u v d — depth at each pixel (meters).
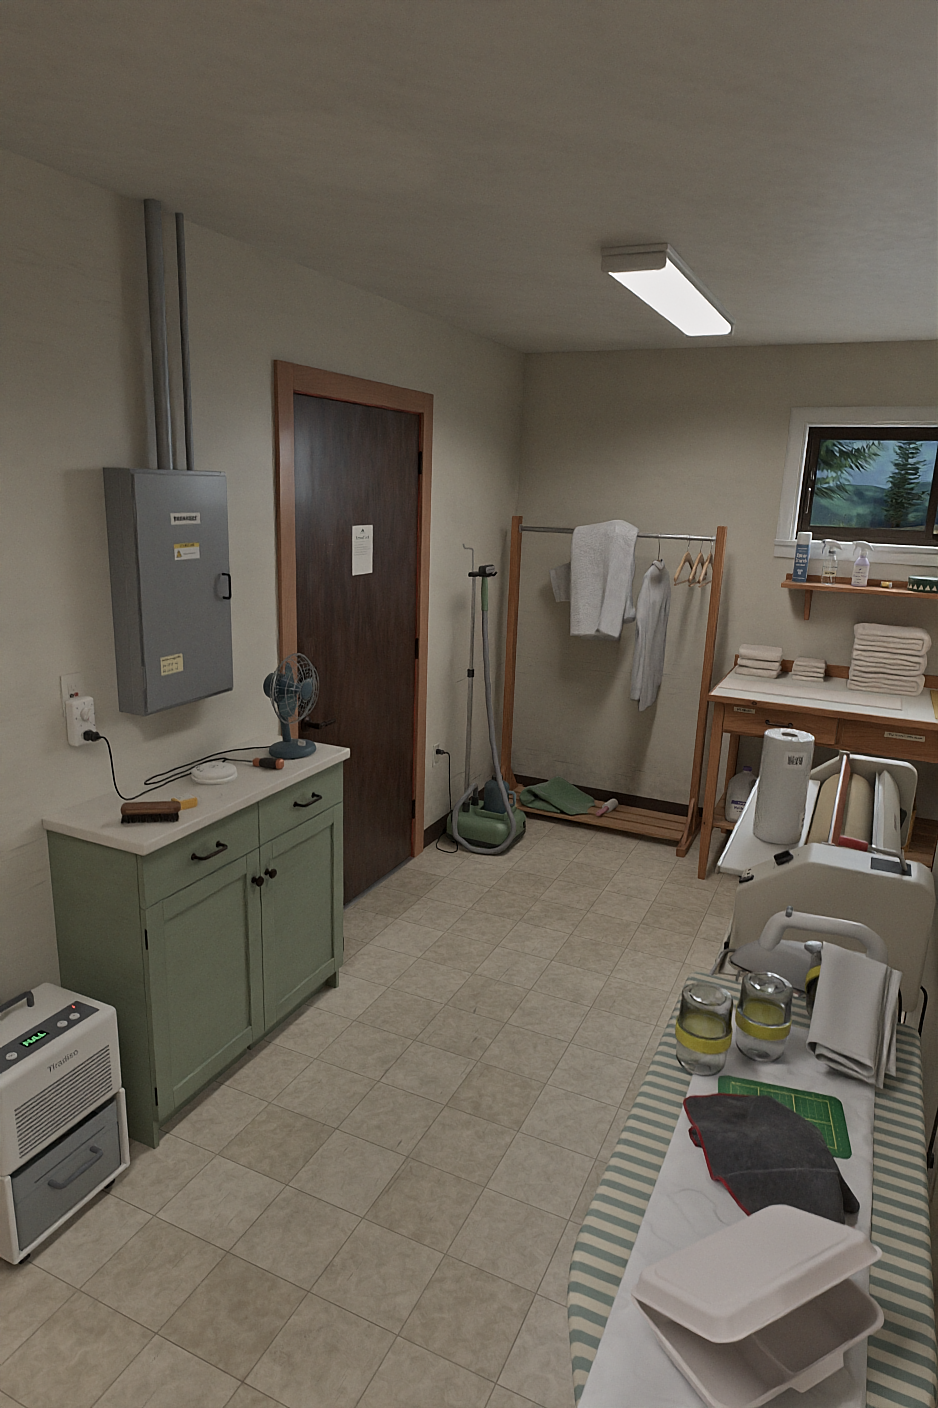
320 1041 2.846
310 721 3.289
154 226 2.264
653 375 4.414
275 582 3.008
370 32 1.374
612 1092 2.653
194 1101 2.555
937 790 4.256
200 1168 2.310
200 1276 1.999
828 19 1.292
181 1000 2.369
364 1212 2.189
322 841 2.905
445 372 3.904
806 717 3.752
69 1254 2.044
